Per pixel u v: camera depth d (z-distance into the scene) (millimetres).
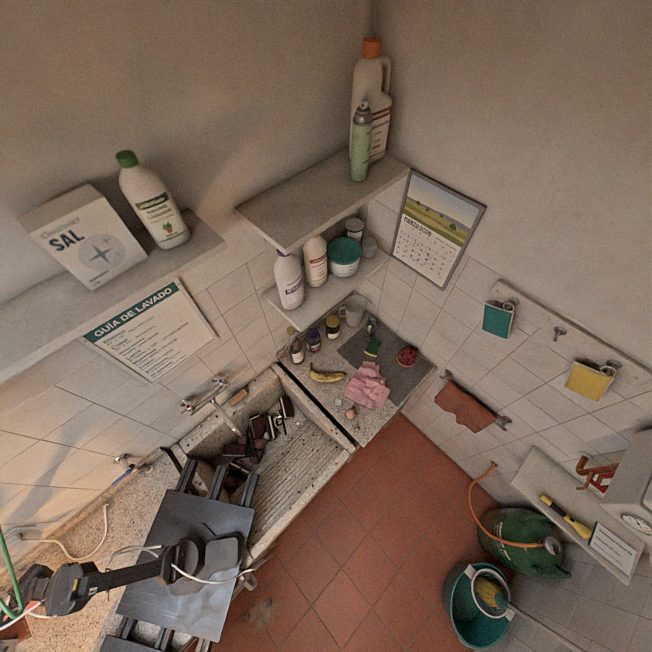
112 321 757
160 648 977
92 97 489
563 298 834
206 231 673
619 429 955
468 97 710
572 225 712
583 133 601
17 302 573
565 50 551
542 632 1345
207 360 1150
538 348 996
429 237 1046
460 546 1859
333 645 1635
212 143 667
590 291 771
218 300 989
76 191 519
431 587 1758
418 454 2140
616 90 535
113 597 1070
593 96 560
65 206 497
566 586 1417
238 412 1465
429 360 1543
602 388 853
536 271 844
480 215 854
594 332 826
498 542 1609
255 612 1708
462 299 1116
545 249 790
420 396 1877
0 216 499
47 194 524
